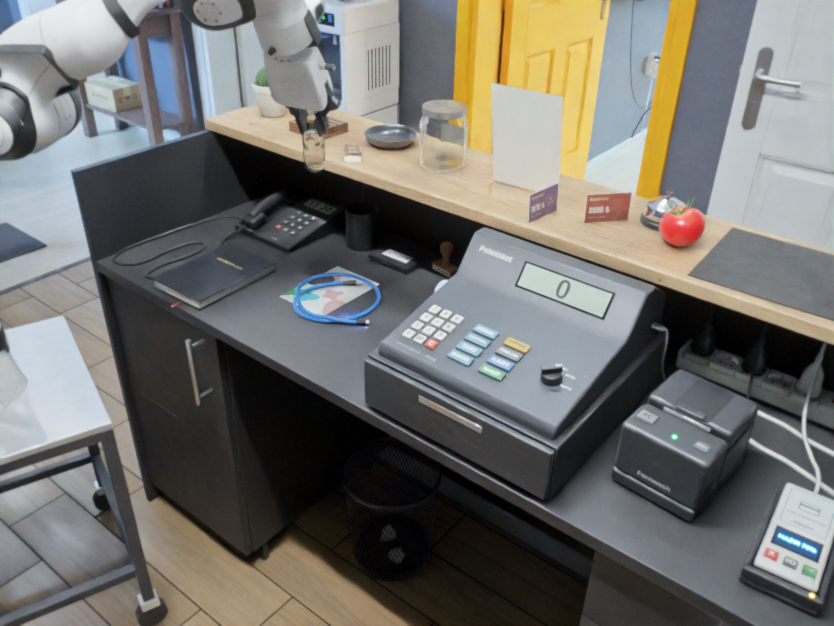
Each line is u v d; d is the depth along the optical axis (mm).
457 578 1958
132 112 4448
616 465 1167
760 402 1363
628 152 4633
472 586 1938
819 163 2241
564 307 1272
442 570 1978
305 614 1859
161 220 1856
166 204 1851
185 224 1916
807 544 1044
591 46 3683
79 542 2031
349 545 2041
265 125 1844
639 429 1115
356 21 2976
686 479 1085
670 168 2750
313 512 2137
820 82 2155
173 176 1839
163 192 1832
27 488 2192
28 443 1447
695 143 2657
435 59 3200
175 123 4301
